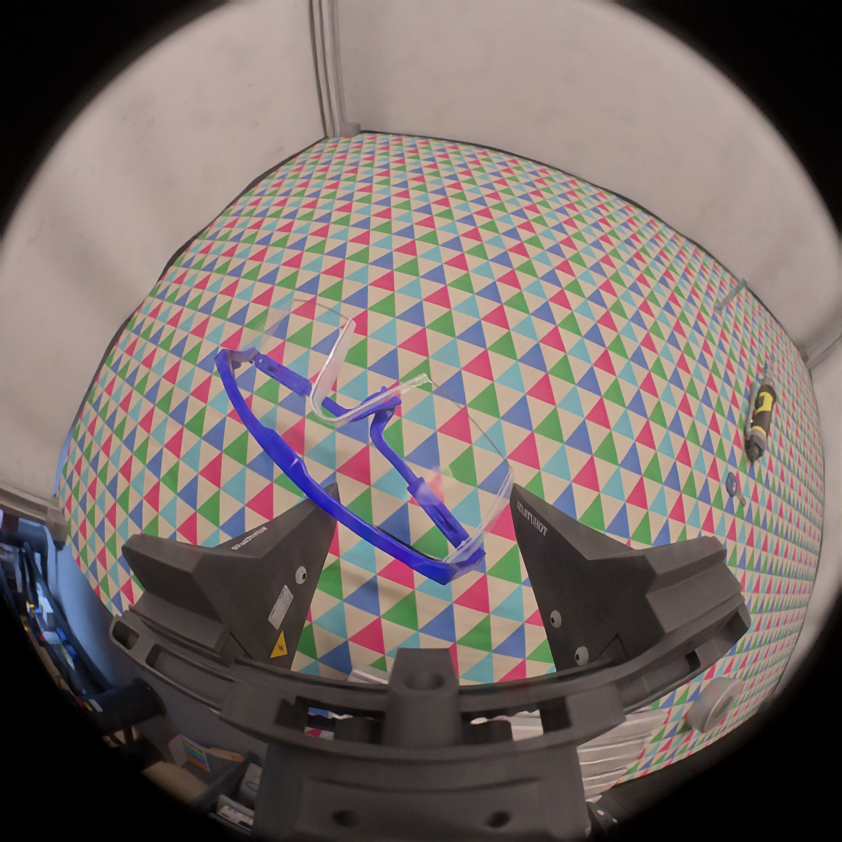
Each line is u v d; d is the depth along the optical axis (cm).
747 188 17.6
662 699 12.3
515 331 24.5
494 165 36.5
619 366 23.7
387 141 39.7
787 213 12.6
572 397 22.5
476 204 31.4
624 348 24.5
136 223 20.5
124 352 23.7
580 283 27.1
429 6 13.4
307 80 27.7
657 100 16.5
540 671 15.2
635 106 19.9
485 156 37.8
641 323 25.8
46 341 13.6
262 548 7.1
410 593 17.5
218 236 29.9
